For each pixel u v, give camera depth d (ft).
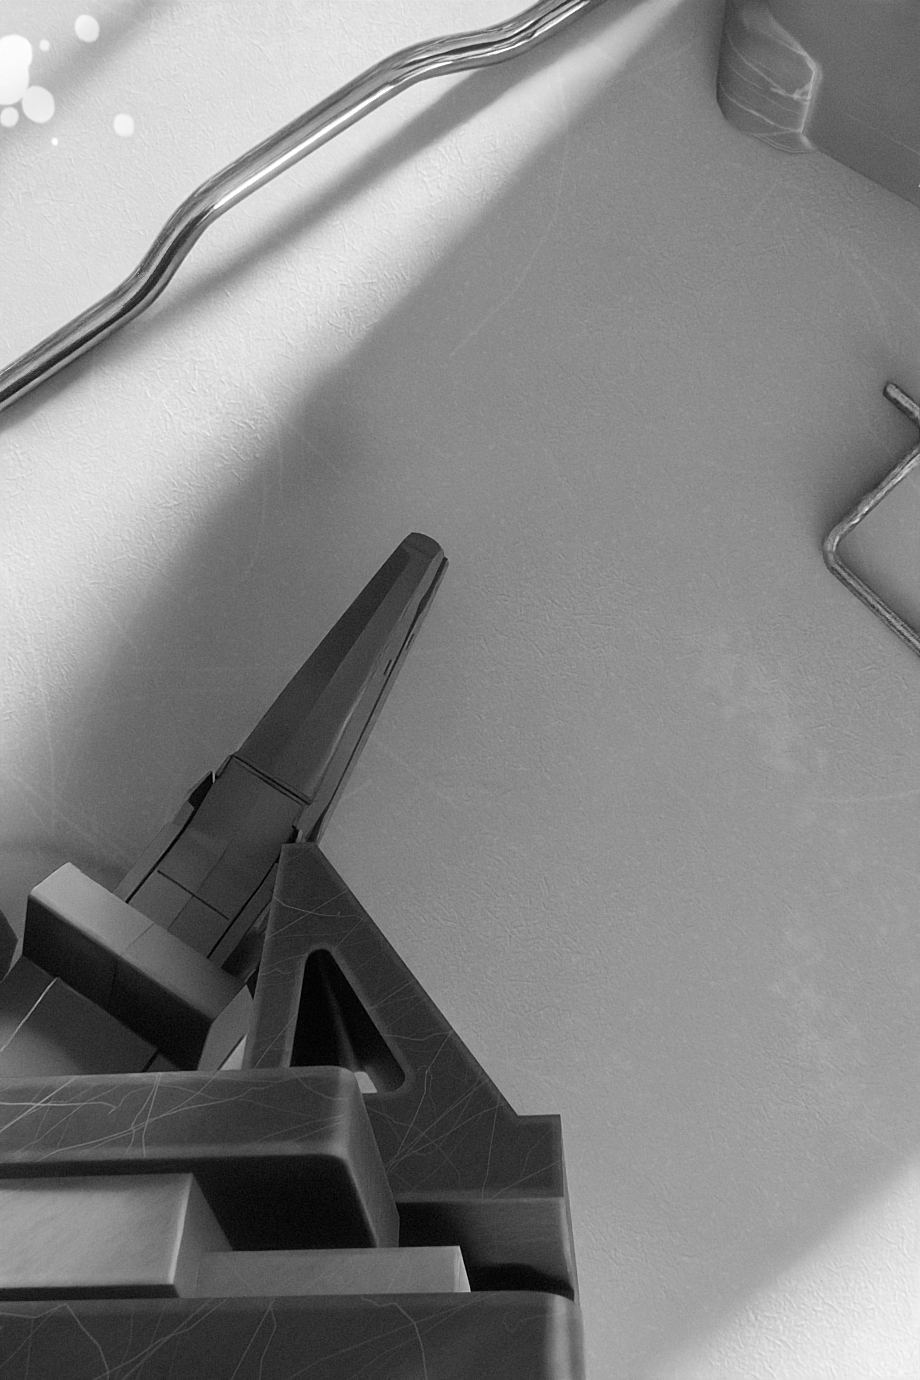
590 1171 0.532
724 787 0.533
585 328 0.553
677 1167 0.527
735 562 0.538
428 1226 0.382
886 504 0.530
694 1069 0.528
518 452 0.555
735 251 0.545
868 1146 0.516
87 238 0.592
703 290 0.546
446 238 0.565
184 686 0.572
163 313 0.584
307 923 0.457
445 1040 0.411
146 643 0.576
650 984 0.533
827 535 0.527
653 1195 0.528
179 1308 0.274
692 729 0.536
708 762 0.535
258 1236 0.329
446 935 0.547
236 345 0.577
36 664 0.583
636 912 0.536
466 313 0.562
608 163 0.556
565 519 0.550
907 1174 0.513
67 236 0.593
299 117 0.544
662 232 0.551
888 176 0.507
